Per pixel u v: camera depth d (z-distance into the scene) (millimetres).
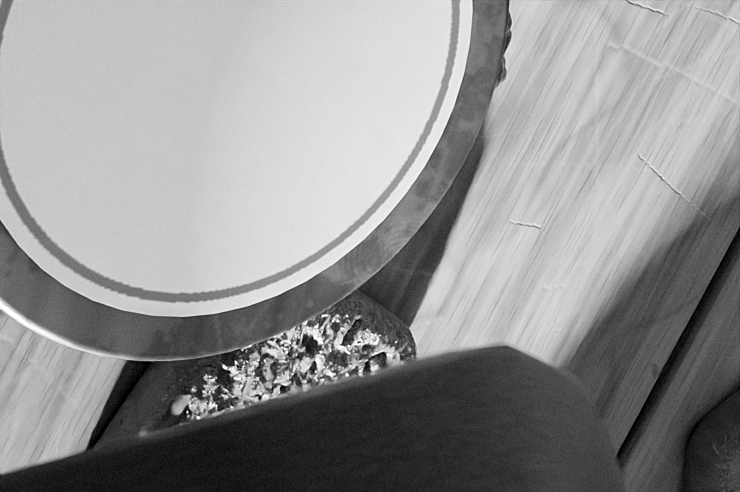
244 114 205
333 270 220
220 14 199
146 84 197
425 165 223
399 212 223
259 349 332
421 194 224
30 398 325
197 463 51
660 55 381
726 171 405
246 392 334
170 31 196
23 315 198
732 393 433
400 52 214
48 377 325
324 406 53
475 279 374
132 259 203
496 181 368
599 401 408
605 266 394
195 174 204
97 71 193
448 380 52
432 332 373
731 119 400
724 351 426
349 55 210
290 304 218
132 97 196
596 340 400
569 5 363
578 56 369
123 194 200
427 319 371
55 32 189
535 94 366
